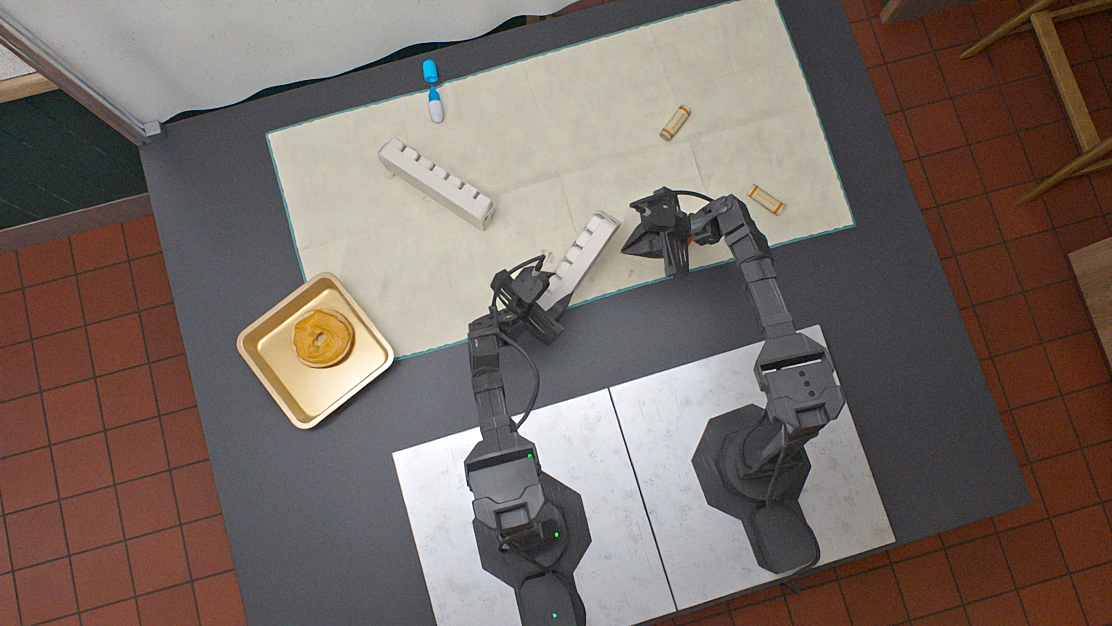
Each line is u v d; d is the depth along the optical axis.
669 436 1.555
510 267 1.620
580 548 1.513
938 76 2.497
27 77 1.527
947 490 1.556
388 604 1.517
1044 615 2.245
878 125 1.672
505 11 1.670
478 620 1.500
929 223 2.422
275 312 1.557
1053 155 2.458
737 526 1.529
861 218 1.641
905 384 1.588
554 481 1.532
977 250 2.410
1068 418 2.332
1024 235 2.418
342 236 1.624
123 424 2.316
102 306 2.370
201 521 2.275
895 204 1.646
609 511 1.532
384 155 1.563
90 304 2.371
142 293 2.377
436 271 1.618
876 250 1.630
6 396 2.327
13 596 2.240
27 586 2.245
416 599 1.519
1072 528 2.283
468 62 1.690
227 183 1.646
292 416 1.525
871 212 1.643
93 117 1.831
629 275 1.610
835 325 1.606
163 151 1.656
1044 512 2.290
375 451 1.562
